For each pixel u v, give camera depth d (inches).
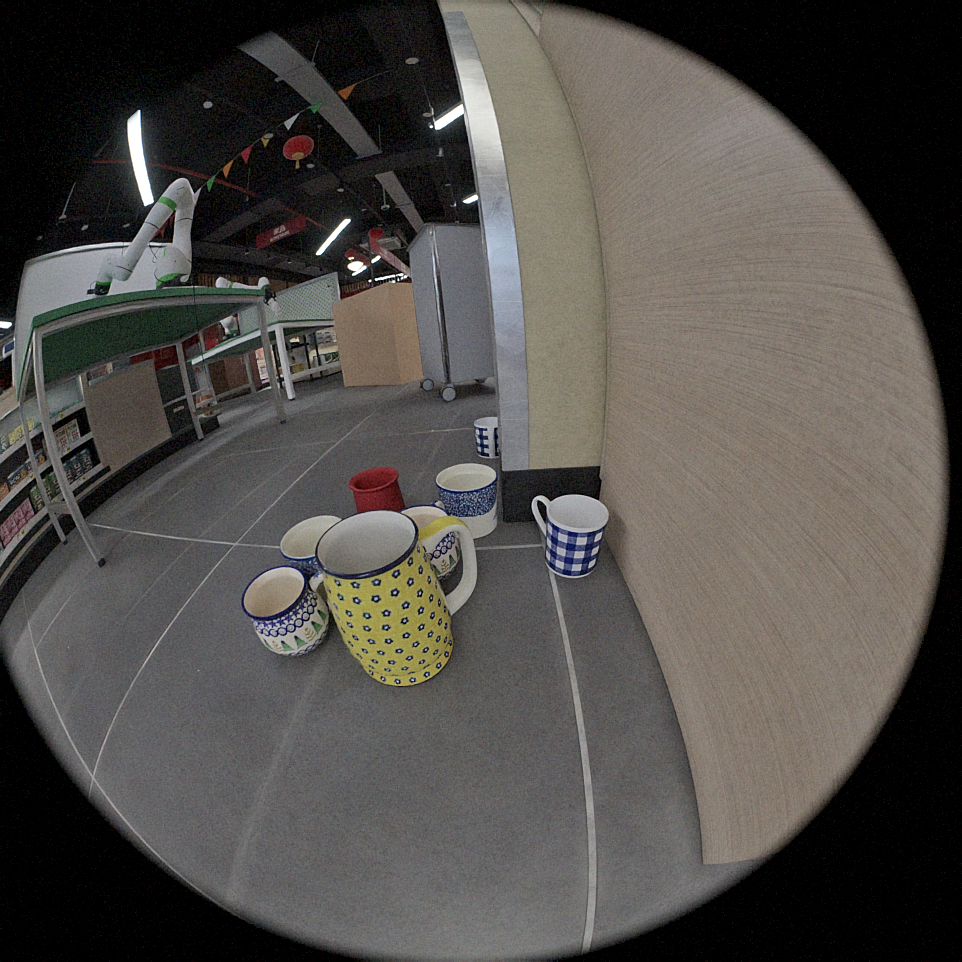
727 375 6.07
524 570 16.47
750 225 2.93
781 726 2.35
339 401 73.22
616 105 3.99
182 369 52.94
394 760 7.72
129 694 6.62
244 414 88.48
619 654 10.73
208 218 88.31
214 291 33.33
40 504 14.75
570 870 2.95
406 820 5.47
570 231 12.02
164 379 55.03
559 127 8.24
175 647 10.90
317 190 89.71
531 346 15.43
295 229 110.34
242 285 79.98
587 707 8.91
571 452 18.16
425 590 9.65
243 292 40.76
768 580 4.64
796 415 3.71
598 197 10.12
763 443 5.01
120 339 25.90
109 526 24.64
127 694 6.56
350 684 10.77
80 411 28.51
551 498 19.59
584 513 16.59
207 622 13.15
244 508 26.14
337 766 7.25
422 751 8.09
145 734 5.08
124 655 8.82
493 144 9.45
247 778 5.72
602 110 5.00
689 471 8.74
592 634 12.01
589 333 14.74
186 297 27.87
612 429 15.80
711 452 7.39
